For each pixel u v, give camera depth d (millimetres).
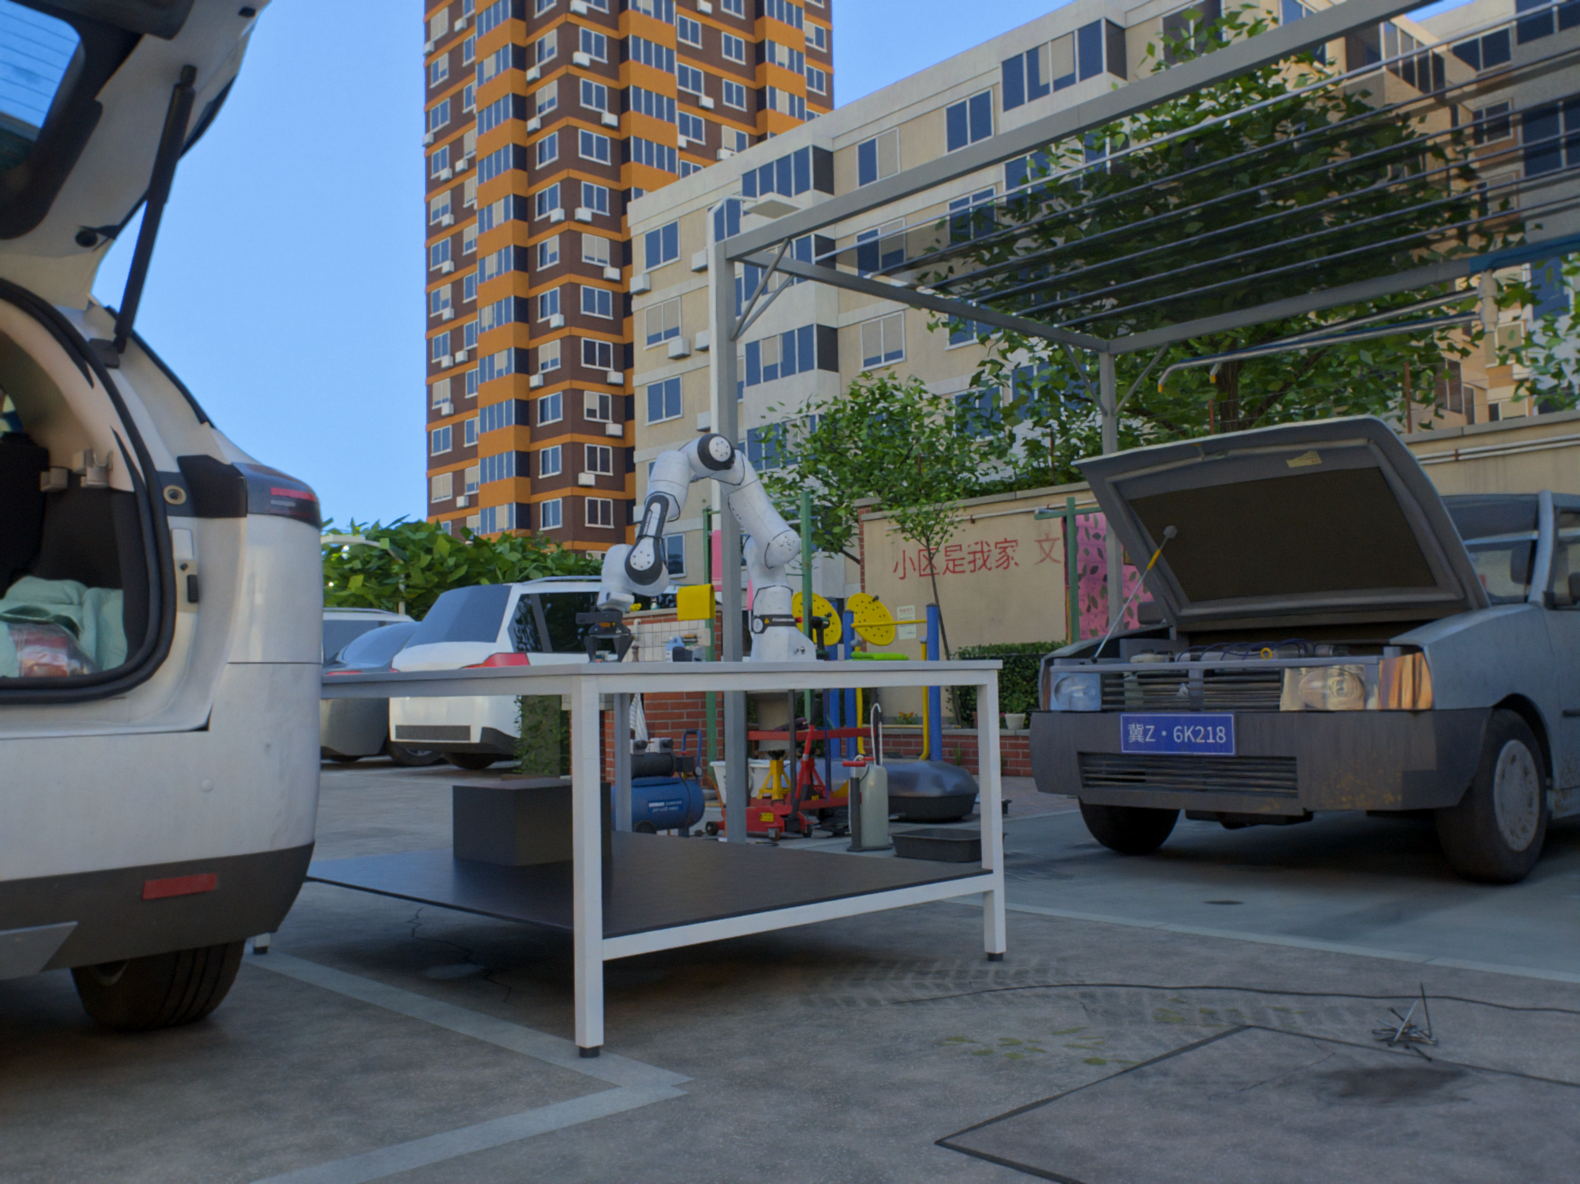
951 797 7000
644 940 2796
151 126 2668
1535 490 8553
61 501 2980
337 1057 2745
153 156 2742
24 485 3003
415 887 3445
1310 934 3818
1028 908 4344
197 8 2388
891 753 9864
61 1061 2761
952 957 3608
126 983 2896
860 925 4118
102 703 2386
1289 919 4059
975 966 3487
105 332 2864
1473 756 4418
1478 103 4620
